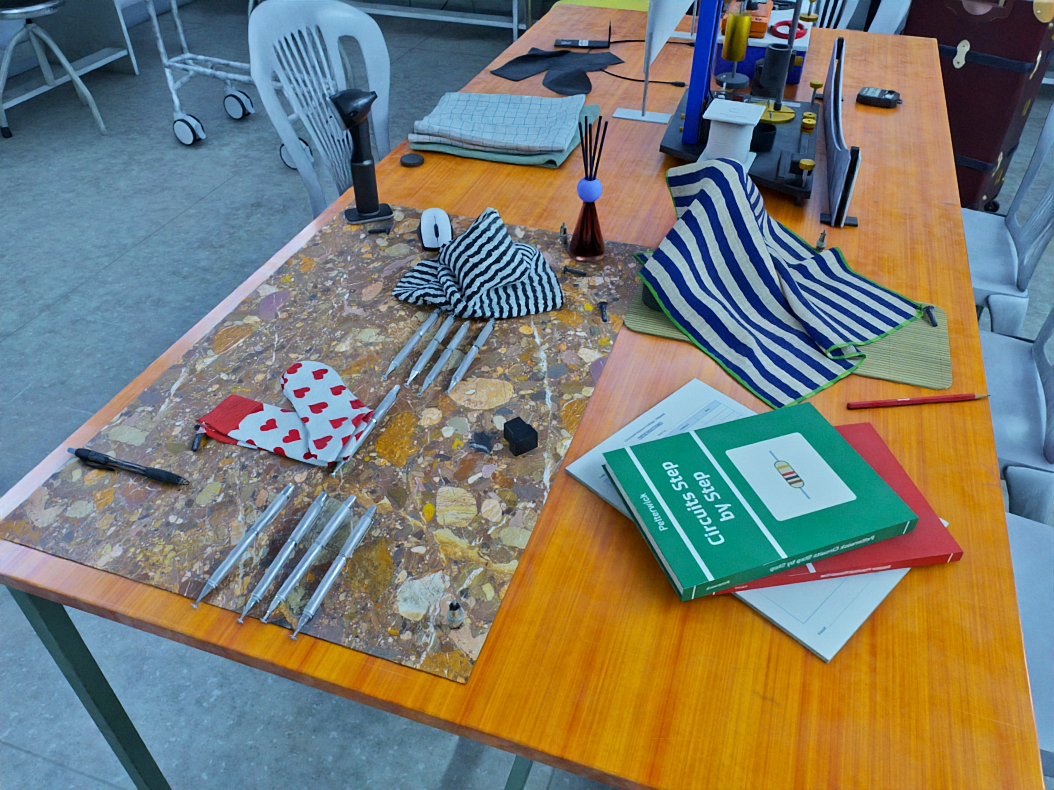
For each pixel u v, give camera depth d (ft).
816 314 3.306
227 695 4.795
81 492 2.632
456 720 2.048
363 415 2.824
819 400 3.001
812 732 2.027
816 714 2.063
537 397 3.002
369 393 3.017
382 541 2.481
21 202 9.557
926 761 1.972
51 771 4.450
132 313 7.814
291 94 5.791
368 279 3.619
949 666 2.168
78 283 8.217
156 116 11.578
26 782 4.404
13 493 2.634
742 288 3.423
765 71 4.213
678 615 2.287
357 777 4.430
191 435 2.840
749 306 3.401
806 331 3.301
